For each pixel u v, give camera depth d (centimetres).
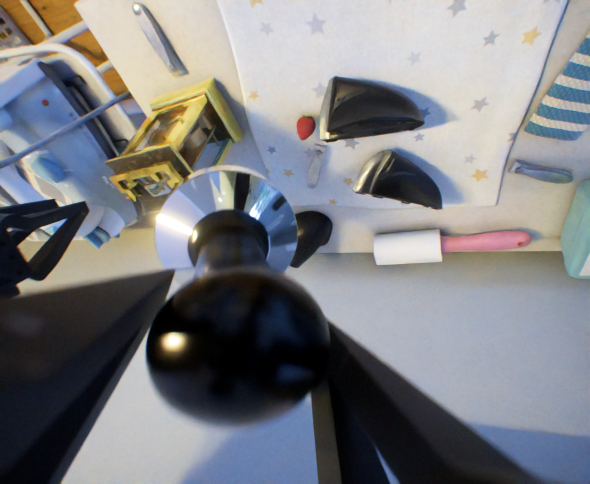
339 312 60.0
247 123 46.3
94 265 86.9
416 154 44.6
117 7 37.4
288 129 45.5
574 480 38.3
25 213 31.9
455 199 48.9
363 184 46.5
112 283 6.9
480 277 56.6
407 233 54.8
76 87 46.4
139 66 42.6
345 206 55.1
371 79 38.0
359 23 33.8
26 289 88.6
